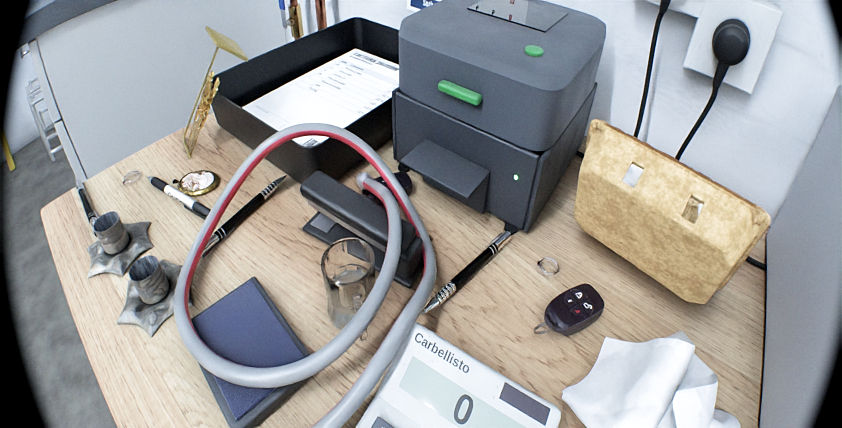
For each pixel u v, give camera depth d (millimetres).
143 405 273
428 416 268
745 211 260
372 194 443
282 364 294
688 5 399
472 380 277
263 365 292
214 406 280
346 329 285
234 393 274
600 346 333
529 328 344
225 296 337
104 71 670
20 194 1540
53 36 569
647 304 366
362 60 699
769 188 443
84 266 361
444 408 269
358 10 787
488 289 372
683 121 485
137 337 313
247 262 382
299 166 444
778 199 439
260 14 910
